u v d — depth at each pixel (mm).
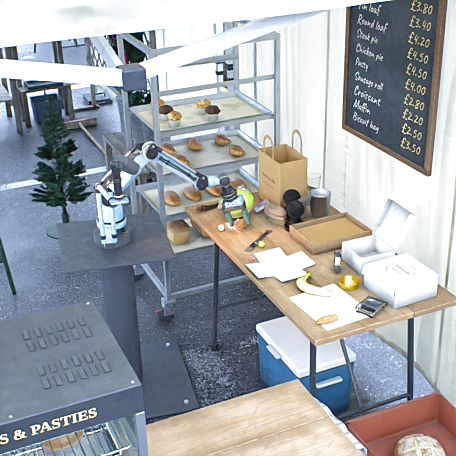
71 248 3343
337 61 3583
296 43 3857
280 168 3517
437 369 3343
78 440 1815
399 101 3099
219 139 4245
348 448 2258
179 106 4173
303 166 3564
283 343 3492
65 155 4829
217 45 1277
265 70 4255
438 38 2799
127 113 4141
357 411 3149
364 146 3493
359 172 3587
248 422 2366
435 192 3121
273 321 3647
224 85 3805
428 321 3353
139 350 3641
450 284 3139
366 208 3580
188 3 1187
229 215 3473
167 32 5461
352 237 3309
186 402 3575
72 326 1898
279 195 3576
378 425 2941
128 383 1705
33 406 1645
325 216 3552
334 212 3612
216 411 2414
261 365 3691
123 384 1703
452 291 3133
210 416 2394
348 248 3157
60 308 1977
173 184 4375
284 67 4039
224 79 7810
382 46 3126
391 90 3132
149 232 3456
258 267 3173
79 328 1896
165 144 4166
